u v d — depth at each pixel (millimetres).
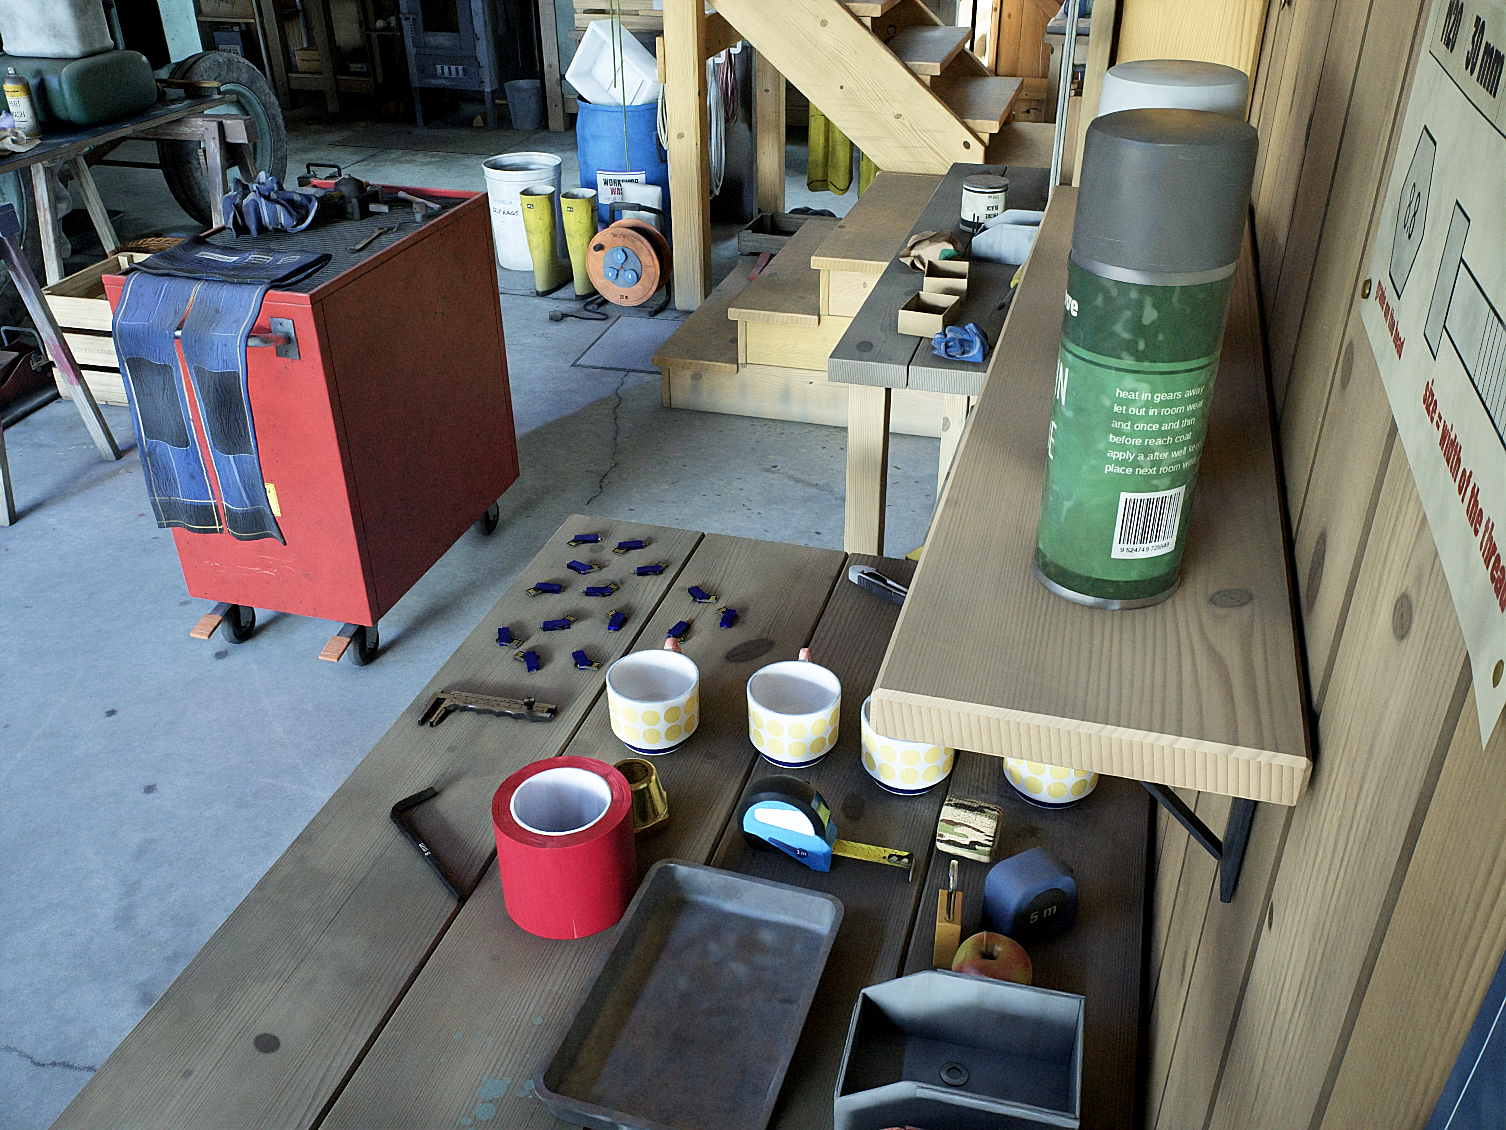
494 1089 950
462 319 2980
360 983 1036
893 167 4476
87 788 2555
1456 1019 299
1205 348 517
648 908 1079
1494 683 286
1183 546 576
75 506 3562
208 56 5383
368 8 7465
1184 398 524
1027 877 1029
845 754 1274
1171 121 500
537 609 1504
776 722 1216
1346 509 508
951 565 608
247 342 2394
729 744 1289
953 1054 968
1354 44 660
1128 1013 1004
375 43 7559
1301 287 728
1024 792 1193
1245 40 1256
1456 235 381
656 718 1238
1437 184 415
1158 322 506
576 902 1053
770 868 1141
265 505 2577
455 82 7292
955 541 627
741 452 3813
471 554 3320
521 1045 983
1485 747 306
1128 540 556
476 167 6694
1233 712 510
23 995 2117
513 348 4534
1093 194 501
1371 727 420
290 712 2759
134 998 2110
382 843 1173
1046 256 1001
